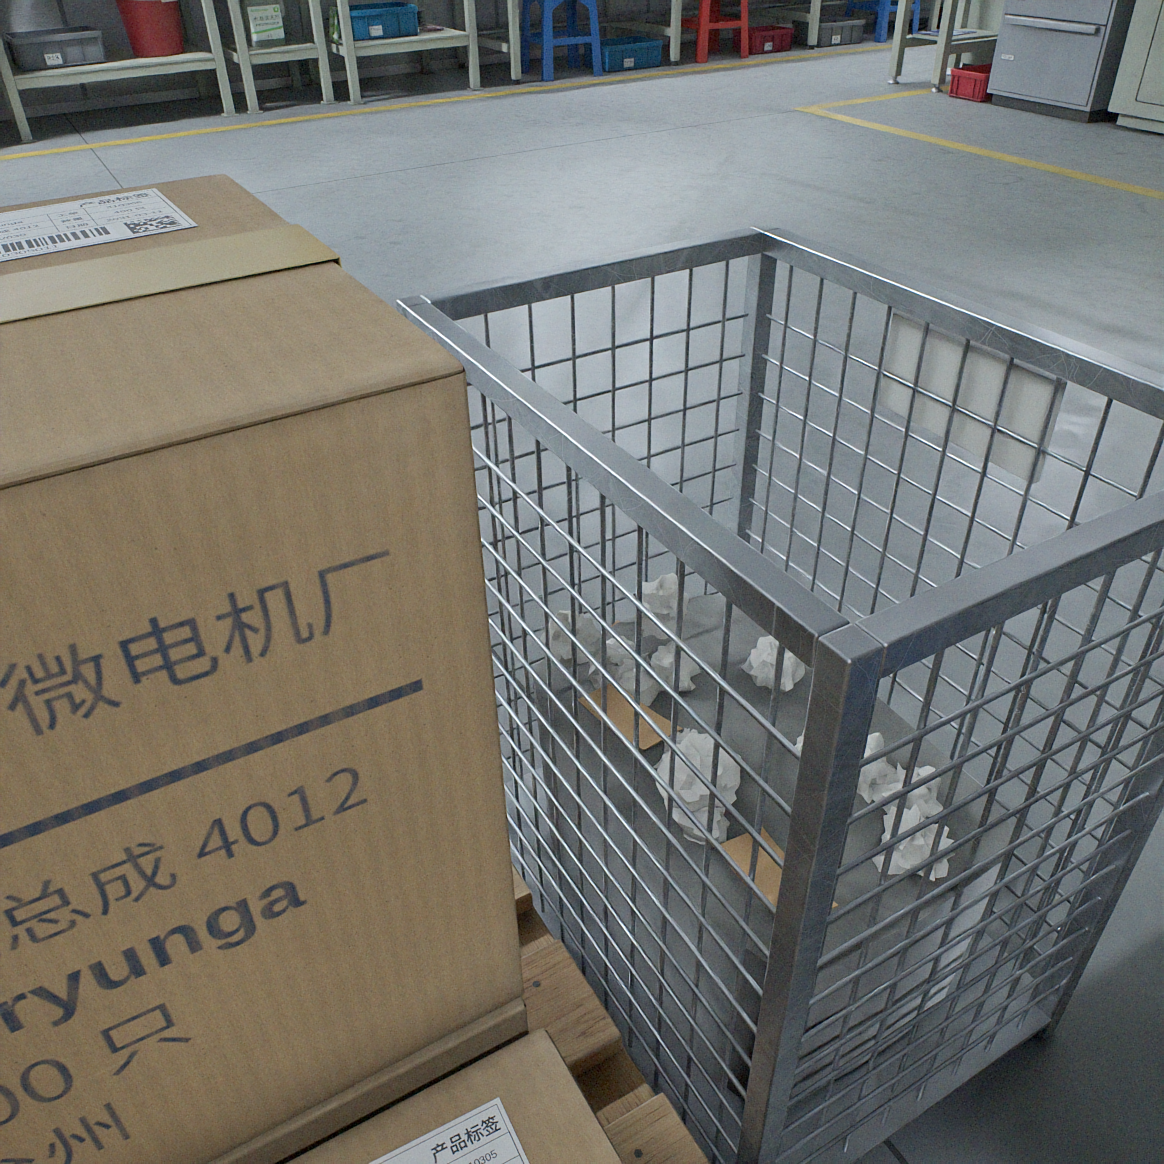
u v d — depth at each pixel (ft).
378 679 1.012
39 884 0.928
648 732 2.652
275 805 1.027
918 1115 2.627
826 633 1.368
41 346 0.932
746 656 3.091
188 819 0.979
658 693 2.957
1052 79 13.175
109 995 1.041
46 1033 1.023
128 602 0.830
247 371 0.871
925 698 1.539
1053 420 2.281
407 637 1.003
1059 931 2.547
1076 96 12.962
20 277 1.089
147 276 1.080
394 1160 1.278
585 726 2.868
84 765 0.888
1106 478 2.188
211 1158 1.273
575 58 17.545
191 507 0.815
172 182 1.429
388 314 0.976
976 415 2.450
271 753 0.990
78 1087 1.085
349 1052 1.307
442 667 1.047
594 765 2.747
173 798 0.957
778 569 1.487
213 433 0.792
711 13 18.421
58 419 0.801
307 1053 1.261
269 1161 1.334
